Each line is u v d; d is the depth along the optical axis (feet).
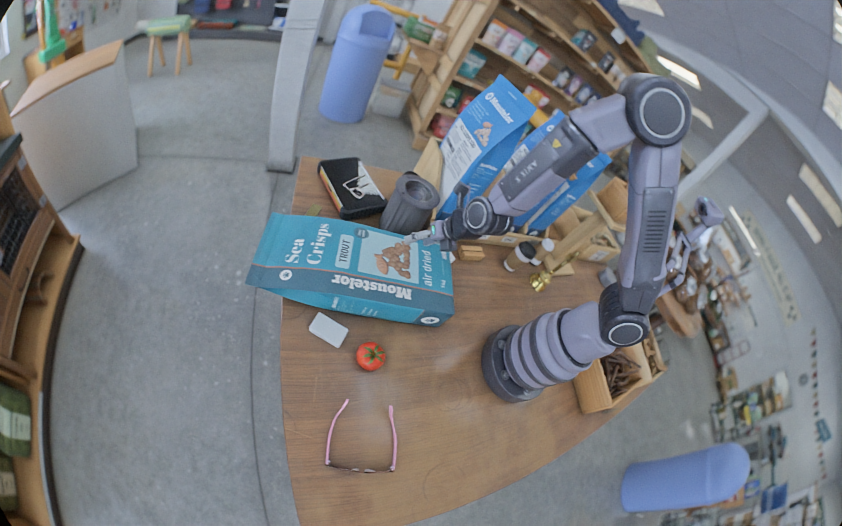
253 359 3.200
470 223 1.308
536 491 3.672
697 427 7.447
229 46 7.438
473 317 2.297
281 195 4.850
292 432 1.269
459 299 2.337
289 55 3.166
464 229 1.375
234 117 5.392
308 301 1.691
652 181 0.775
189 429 2.233
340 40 5.149
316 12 2.678
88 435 1.160
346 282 1.643
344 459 1.306
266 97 6.349
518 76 7.158
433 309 1.821
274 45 8.743
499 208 1.181
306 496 1.082
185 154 4.207
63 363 1.311
